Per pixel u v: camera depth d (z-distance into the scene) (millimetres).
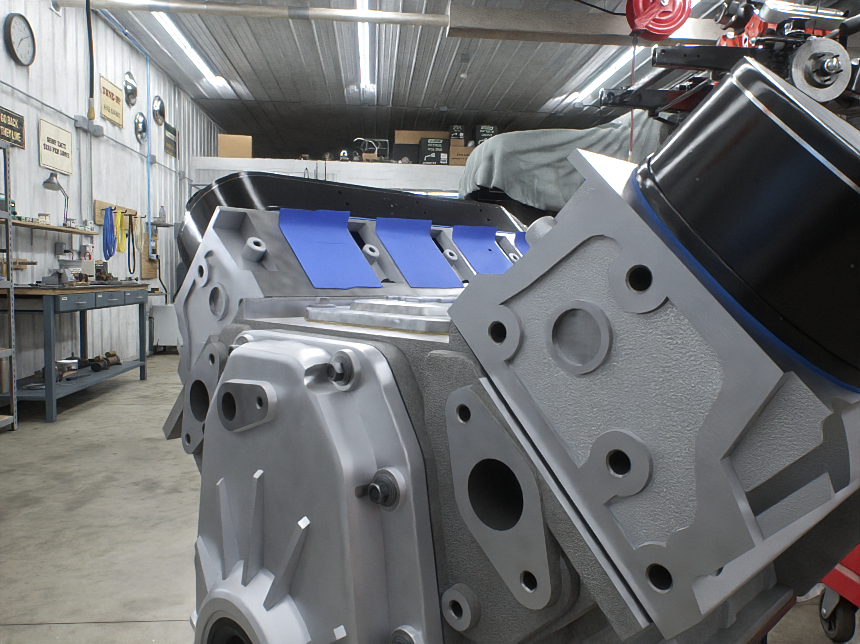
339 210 661
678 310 257
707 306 246
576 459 292
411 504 336
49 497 3032
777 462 240
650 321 265
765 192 242
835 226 228
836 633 1898
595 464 283
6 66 5014
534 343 306
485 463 327
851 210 224
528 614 309
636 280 274
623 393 275
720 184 253
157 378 6451
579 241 284
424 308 430
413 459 339
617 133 7062
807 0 5700
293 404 368
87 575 2266
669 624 262
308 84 9172
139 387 5935
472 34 6180
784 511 239
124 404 5169
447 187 10516
